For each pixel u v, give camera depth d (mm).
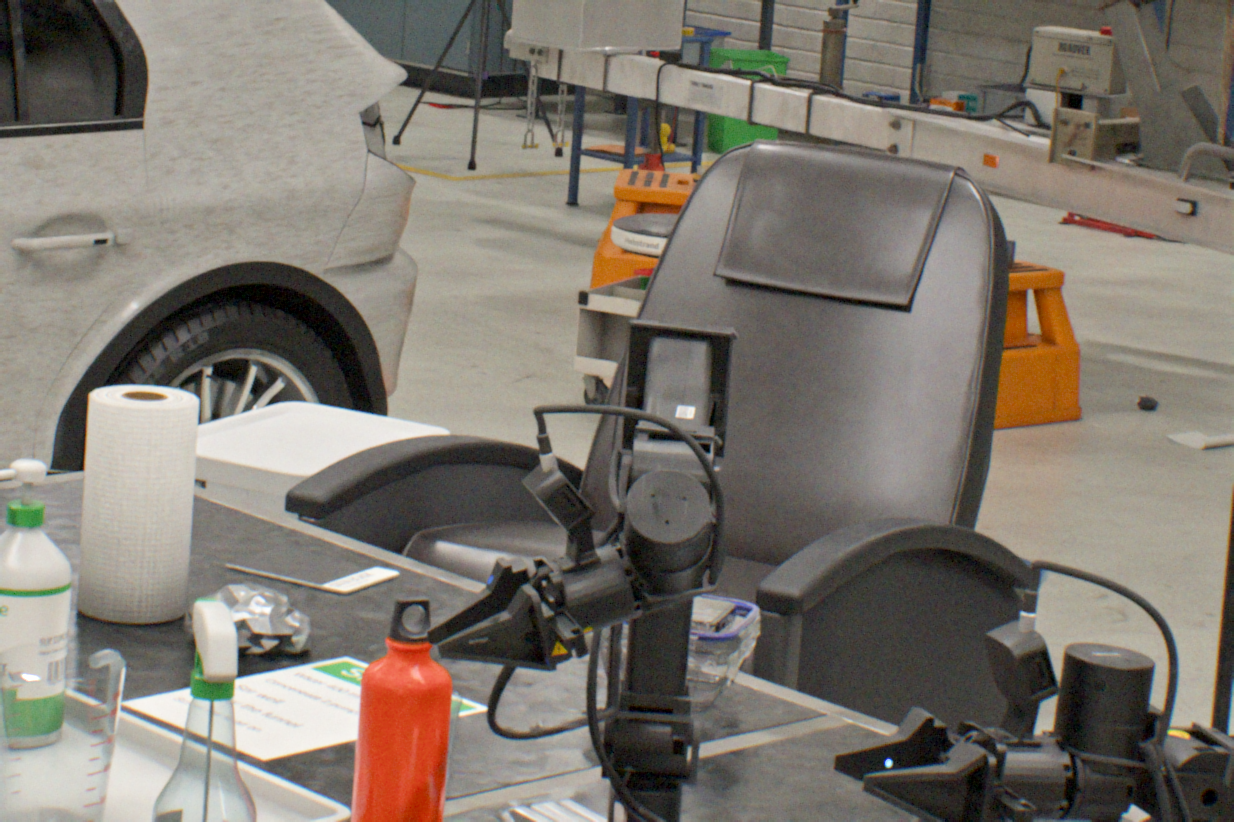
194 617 2796
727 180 5401
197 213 6404
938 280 5196
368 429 5216
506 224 11943
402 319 6897
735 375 5258
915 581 4804
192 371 6462
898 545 4647
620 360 5368
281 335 6581
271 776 3156
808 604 4397
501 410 8932
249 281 6504
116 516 3700
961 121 10805
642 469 2681
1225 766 2453
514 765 3330
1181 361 10307
